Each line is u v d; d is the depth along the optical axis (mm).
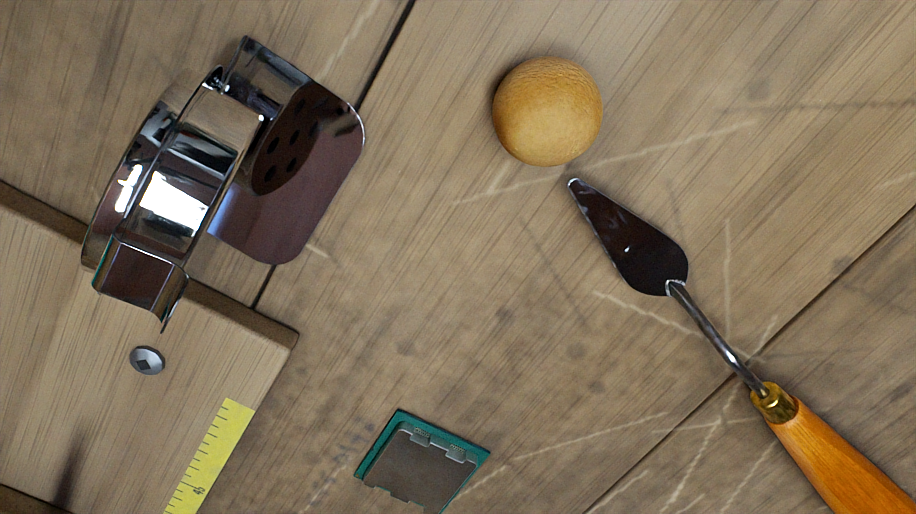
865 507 199
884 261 172
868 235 169
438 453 209
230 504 238
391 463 213
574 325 189
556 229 174
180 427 203
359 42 152
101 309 181
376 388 206
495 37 150
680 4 144
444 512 233
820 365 190
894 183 161
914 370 189
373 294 188
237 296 190
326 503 235
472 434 213
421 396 206
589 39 149
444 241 177
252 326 185
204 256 184
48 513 221
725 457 211
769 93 152
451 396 205
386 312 191
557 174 166
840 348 187
